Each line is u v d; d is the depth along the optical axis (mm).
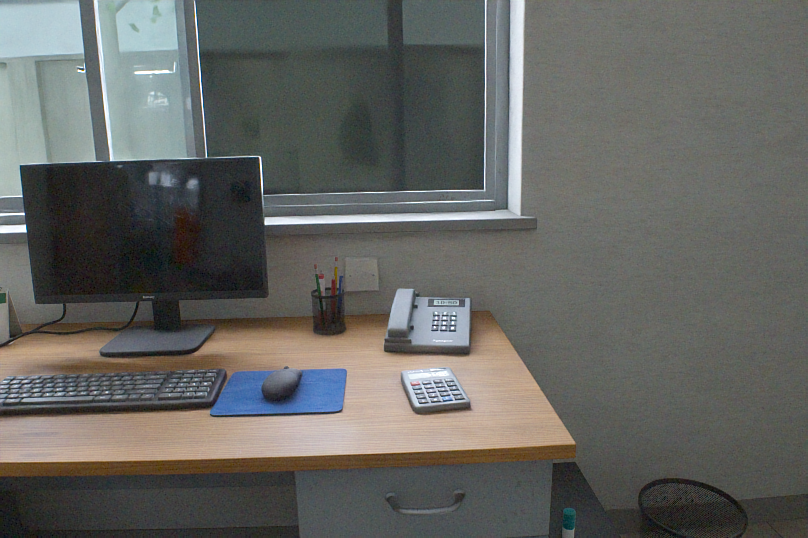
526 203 1515
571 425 1665
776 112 1491
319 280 1385
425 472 914
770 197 1542
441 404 986
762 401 1679
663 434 1687
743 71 1464
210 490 1659
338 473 907
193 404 1008
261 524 1691
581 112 1469
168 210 1268
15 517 1571
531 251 1544
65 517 1660
